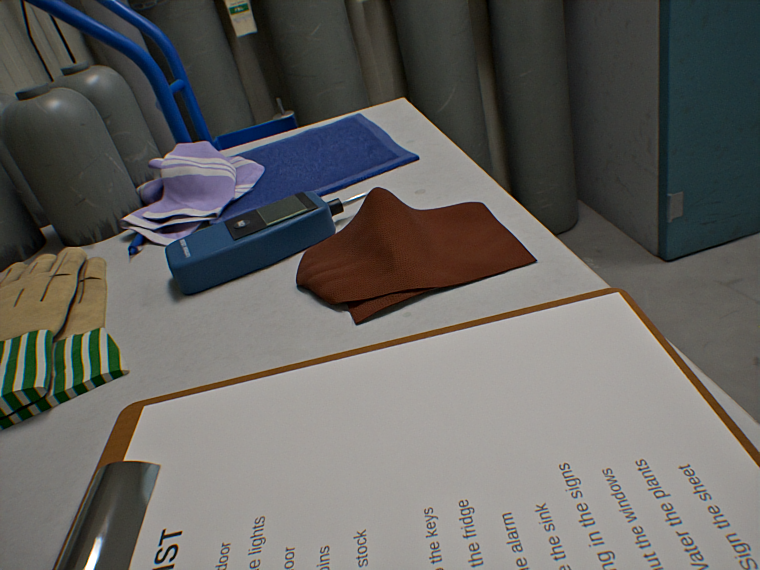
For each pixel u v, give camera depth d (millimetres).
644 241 1981
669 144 1691
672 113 1647
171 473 315
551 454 270
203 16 1596
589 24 1901
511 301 382
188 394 371
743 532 221
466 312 383
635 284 1845
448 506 259
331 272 439
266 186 652
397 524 257
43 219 722
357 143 711
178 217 619
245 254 487
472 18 2021
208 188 643
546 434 280
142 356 427
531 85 1904
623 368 304
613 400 288
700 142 1709
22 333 445
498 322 359
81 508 292
